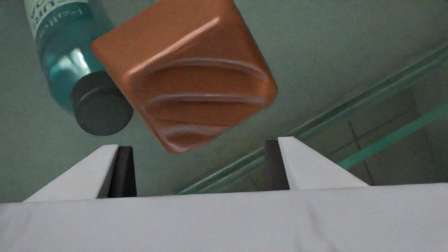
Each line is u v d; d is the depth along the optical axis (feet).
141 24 0.456
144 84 0.439
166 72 0.445
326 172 0.305
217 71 0.456
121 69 0.439
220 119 0.472
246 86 0.465
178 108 0.460
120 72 0.440
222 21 0.434
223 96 0.463
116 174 0.332
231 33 0.439
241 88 0.464
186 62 0.445
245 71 0.463
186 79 0.449
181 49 0.434
